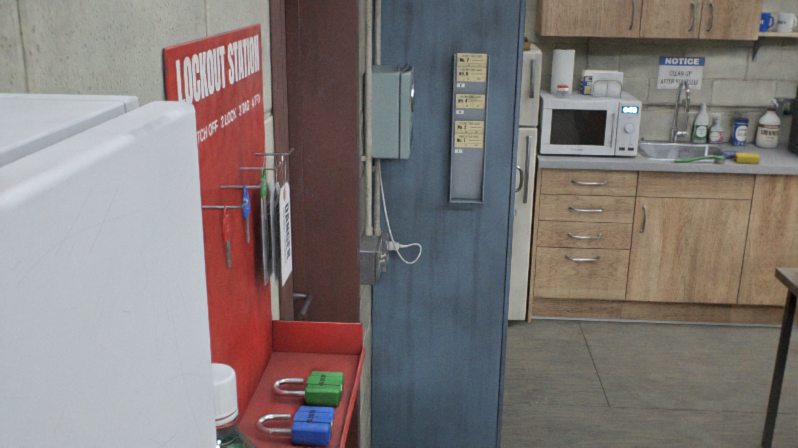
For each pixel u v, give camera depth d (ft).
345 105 6.546
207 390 0.939
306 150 6.678
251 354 3.207
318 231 6.884
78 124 0.733
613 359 13.010
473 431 9.175
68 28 1.615
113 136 0.676
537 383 12.218
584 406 11.580
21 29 1.452
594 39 14.596
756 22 13.328
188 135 0.842
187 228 0.848
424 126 8.163
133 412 0.712
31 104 0.809
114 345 0.666
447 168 8.278
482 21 7.820
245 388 3.124
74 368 0.594
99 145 0.644
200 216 0.892
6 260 0.497
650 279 13.954
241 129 2.946
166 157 0.778
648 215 13.616
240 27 2.942
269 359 3.550
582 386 12.144
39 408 0.543
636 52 14.618
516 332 13.952
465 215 8.416
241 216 2.984
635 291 14.036
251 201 3.132
